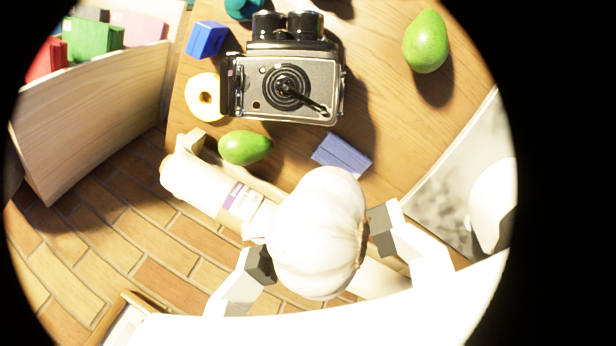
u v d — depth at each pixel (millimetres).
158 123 660
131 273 379
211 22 263
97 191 456
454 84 208
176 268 426
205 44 262
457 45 177
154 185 536
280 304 454
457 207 291
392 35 212
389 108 272
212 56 304
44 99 242
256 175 429
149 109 575
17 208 323
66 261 327
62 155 344
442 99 229
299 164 384
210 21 265
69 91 287
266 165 411
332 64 203
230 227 386
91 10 426
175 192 388
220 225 536
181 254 451
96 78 334
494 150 212
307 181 101
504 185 194
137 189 508
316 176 99
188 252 460
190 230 497
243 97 249
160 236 458
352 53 249
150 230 457
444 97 226
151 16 443
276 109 242
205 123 402
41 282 273
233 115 265
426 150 281
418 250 60
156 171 566
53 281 289
